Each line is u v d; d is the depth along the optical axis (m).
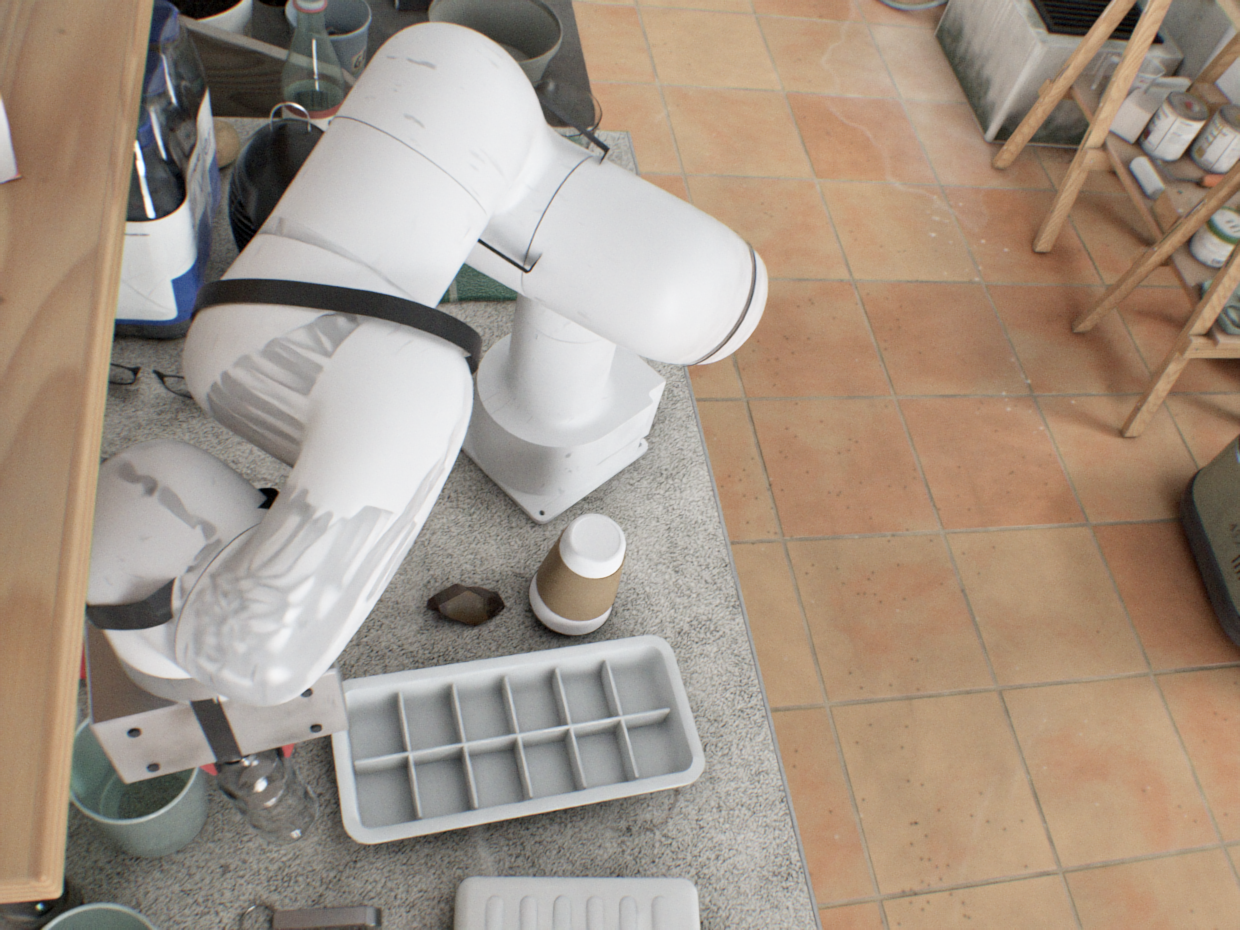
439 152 0.462
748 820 0.827
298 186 0.466
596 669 0.858
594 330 0.571
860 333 2.409
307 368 0.438
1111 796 1.913
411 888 0.755
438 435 0.454
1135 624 2.125
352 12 1.213
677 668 0.846
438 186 0.464
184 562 0.433
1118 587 2.166
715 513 0.972
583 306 0.555
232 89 1.146
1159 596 2.173
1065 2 2.763
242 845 0.749
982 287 2.568
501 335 1.036
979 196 2.752
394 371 0.440
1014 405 2.381
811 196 2.627
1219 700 2.066
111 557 0.433
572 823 0.801
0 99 0.400
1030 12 2.709
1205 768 1.980
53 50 0.473
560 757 0.823
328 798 0.777
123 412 0.914
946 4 3.216
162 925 0.711
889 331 2.430
